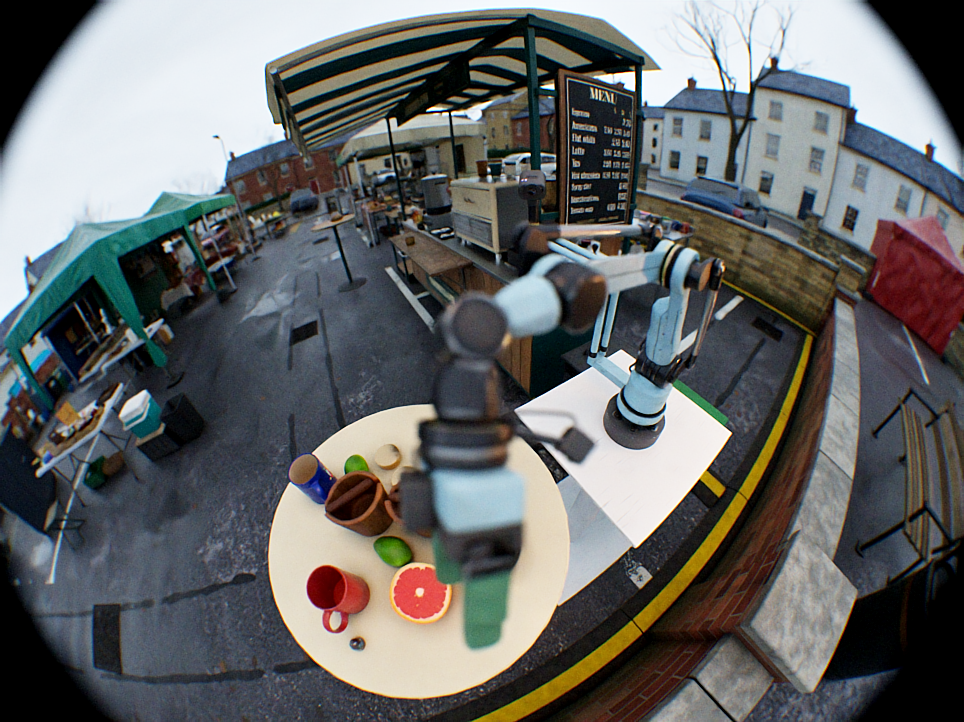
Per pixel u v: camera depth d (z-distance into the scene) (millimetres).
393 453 627
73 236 1238
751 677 261
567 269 214
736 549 934
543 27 629
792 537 462
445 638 344
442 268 1781
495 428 169
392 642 335
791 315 2575
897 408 841
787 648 222
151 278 4481
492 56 1152
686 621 653
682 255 317
